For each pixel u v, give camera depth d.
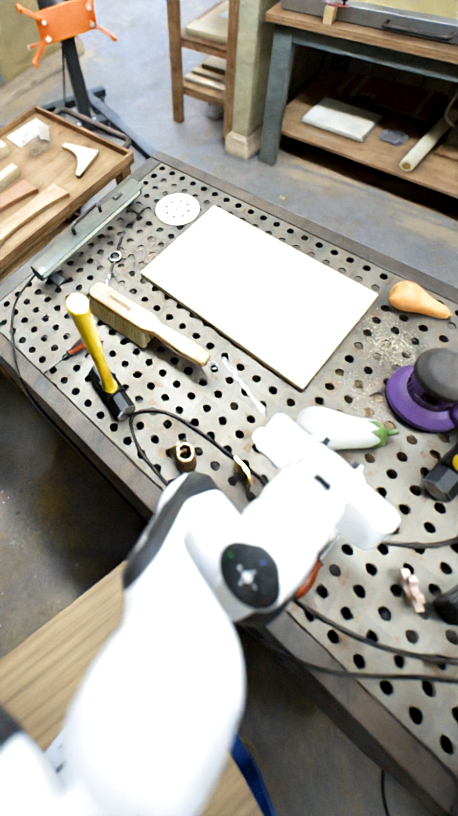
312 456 0.587
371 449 0.854
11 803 0.281
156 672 0.325
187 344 0.965
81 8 2.271
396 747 0.626
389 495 0.805
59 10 2.243
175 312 1.106
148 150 2.598
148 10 4.001
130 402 0.945
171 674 0.327
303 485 0.583
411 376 0.850
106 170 1.608
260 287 1.086
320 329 0.996
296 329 1.005
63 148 1.711
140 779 0.278
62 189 1.556
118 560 1.538
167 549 0.473
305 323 1.011
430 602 0.711
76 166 1.649
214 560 0.570
